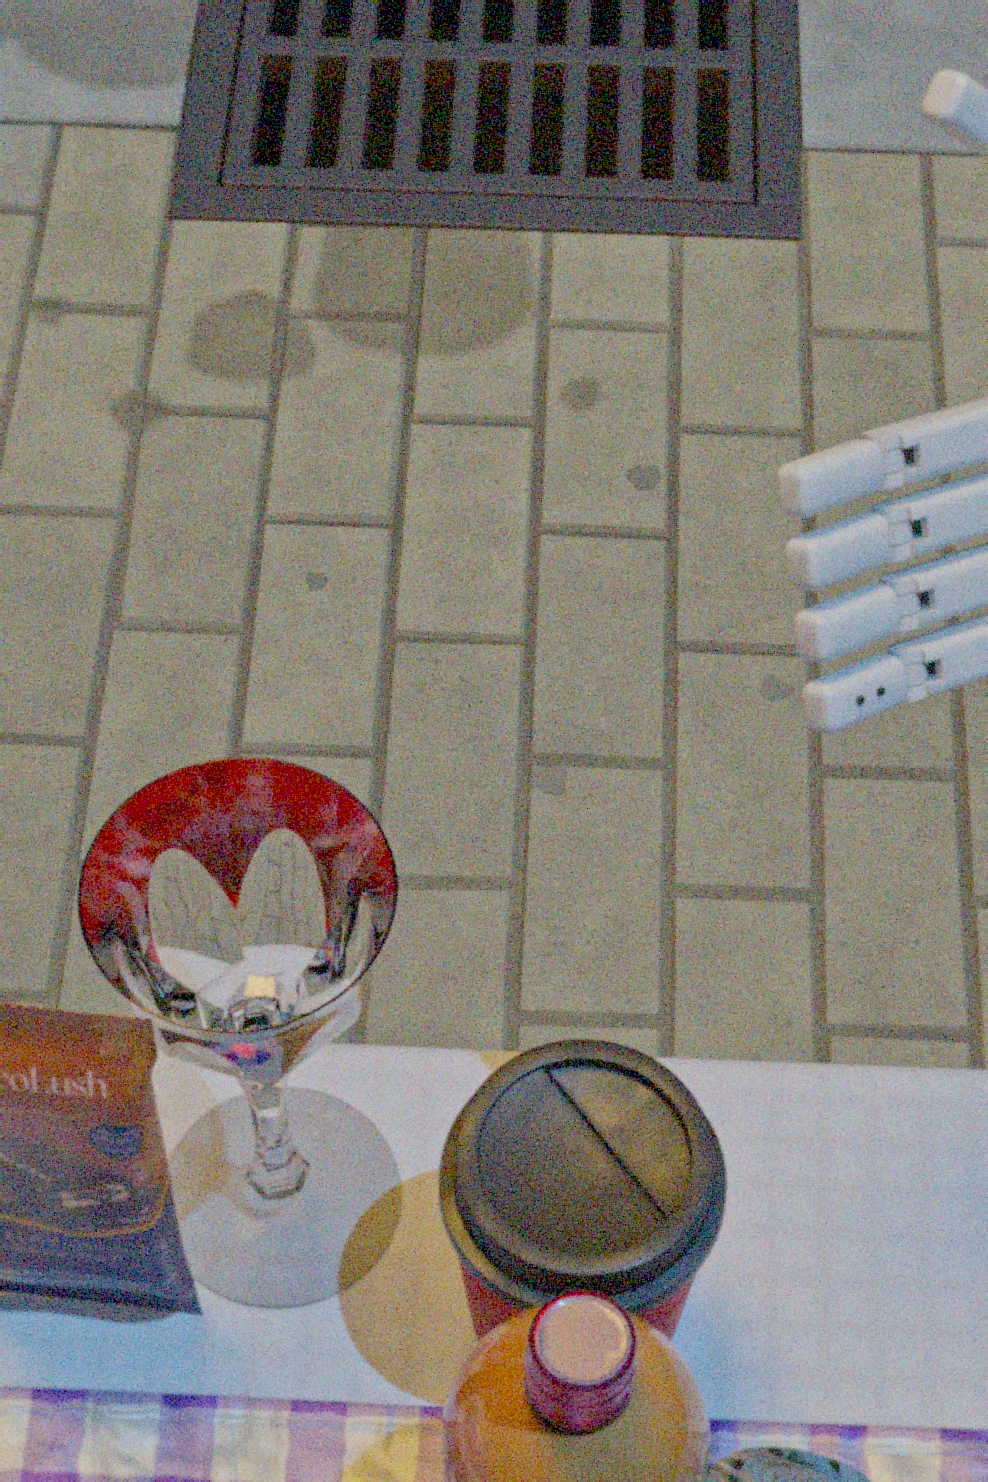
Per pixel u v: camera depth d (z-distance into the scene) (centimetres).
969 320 218.5
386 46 235.4
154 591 204.0
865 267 221.6
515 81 233.2
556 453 211.1
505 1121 84.7
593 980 186.5
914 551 76.4
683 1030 184.5
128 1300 93.7
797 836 192.7
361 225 224.6
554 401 214.0
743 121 230.7
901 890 190.4
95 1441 91.6
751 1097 98.6
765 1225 95.9
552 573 204.9
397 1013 185.2
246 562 205.5
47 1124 81.4
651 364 216.1
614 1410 75.8
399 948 187.9
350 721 197.8
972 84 72.3
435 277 220.9
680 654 201.1
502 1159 84.0
